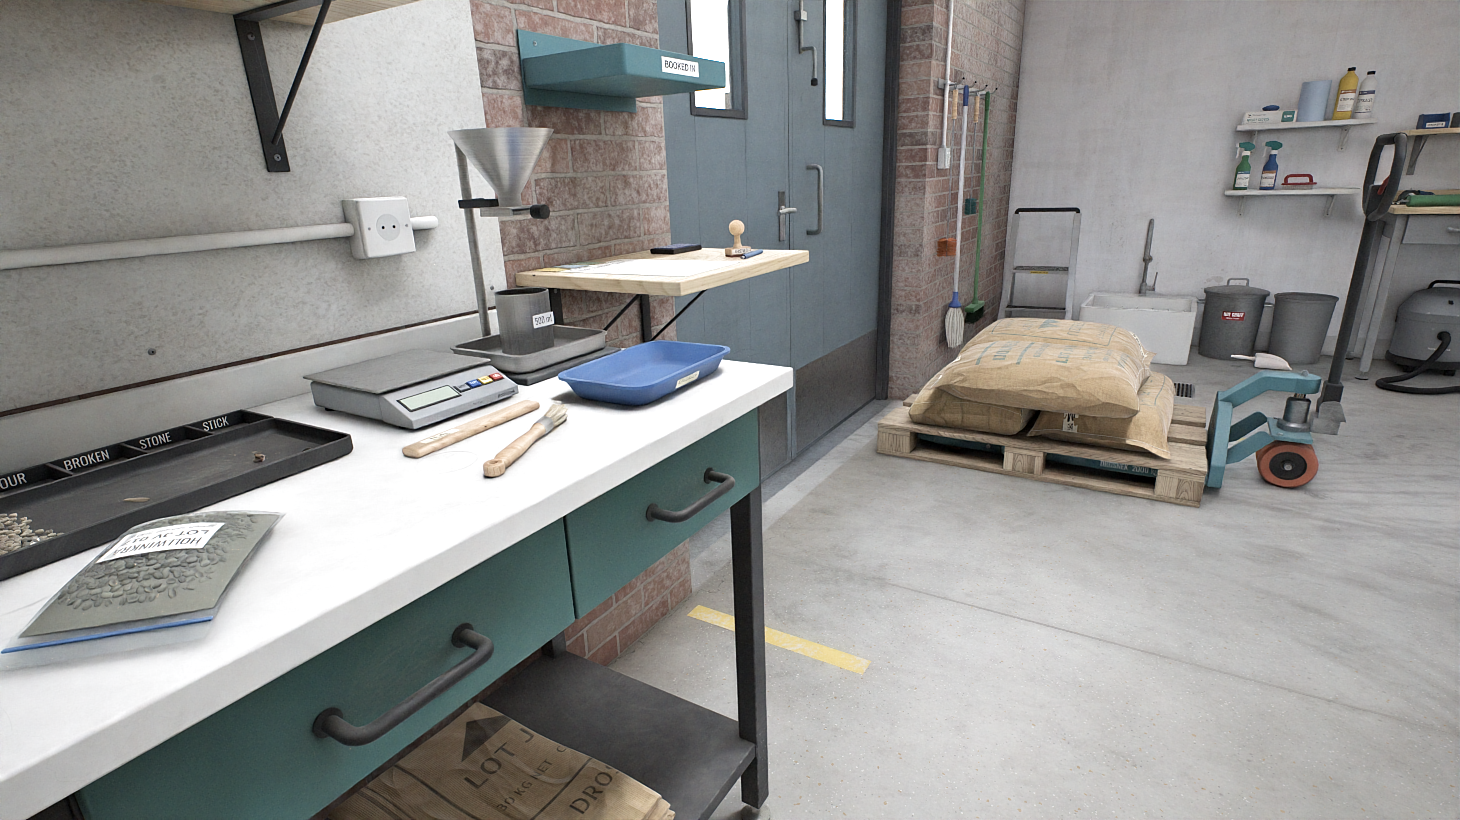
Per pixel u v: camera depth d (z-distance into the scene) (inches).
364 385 36.72
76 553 24.75
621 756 51.59
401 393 36.42
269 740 21.07
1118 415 101.30
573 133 59.63
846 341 135.92
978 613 79.75
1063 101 188.05
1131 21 175.86
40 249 32.41
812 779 58.90
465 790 45.11
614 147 63.99
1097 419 108.42
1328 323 164.60
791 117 106.38
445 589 25.71
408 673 24.86
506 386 39.93
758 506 47.23
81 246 33.58
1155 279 186.49
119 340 35.72
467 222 47.20
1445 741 60.19
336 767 23.02
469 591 26.65
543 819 42.80
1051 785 57.45
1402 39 152.69
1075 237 184.42
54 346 33.68
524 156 42.93
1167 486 102.86
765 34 97.25
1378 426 128.65
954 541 95.16
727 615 81.14
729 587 86.64
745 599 48.74
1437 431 125.37
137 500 28.29
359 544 24.60
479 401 38.29
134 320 36.13
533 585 29.44
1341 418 101.43
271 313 41.54
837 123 119.46
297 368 42.42
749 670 50.45
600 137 62.35
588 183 61.88
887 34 131.73
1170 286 187.30
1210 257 181.05
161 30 35.46
